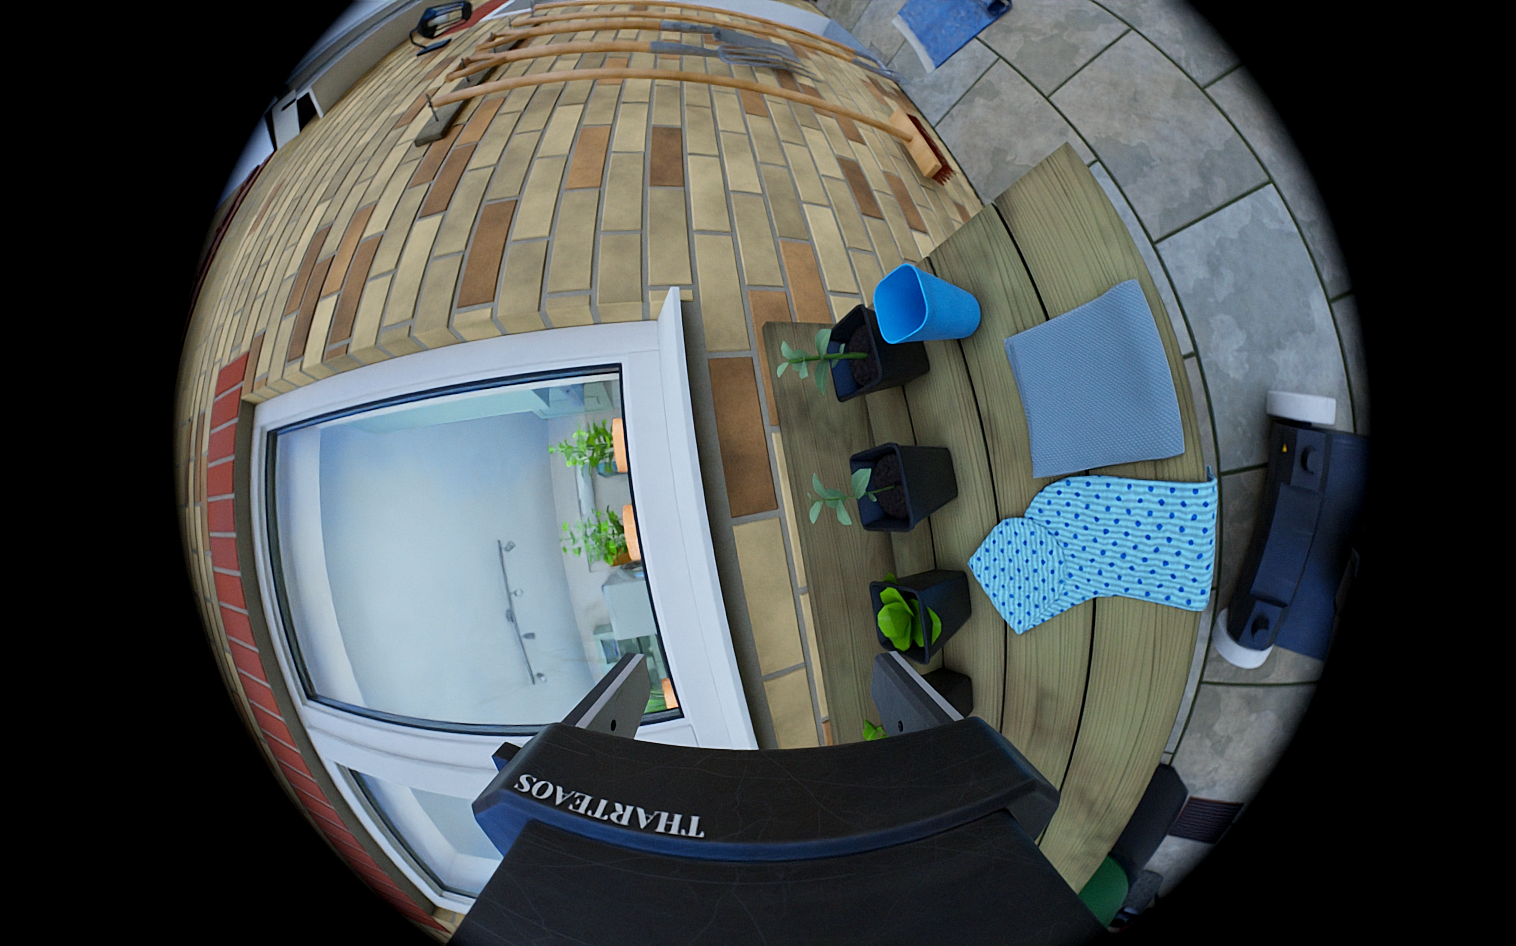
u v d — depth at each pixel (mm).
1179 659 99
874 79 948
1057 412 224
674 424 421
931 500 318
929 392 373
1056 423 225
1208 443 373
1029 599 248
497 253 358
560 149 416
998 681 277
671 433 438
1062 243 189
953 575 330
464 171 344
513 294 362
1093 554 193
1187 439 120
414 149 290
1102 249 158
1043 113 542
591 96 462
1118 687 145
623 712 78
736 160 540
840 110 602
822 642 400
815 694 408
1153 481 147
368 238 257
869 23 956
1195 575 103
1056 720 195
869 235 620
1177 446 125
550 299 381
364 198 241
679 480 422
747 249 502
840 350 351
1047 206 190
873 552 451
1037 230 207
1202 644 299
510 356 392
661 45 462
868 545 450
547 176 401
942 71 786
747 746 331
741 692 341
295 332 175
